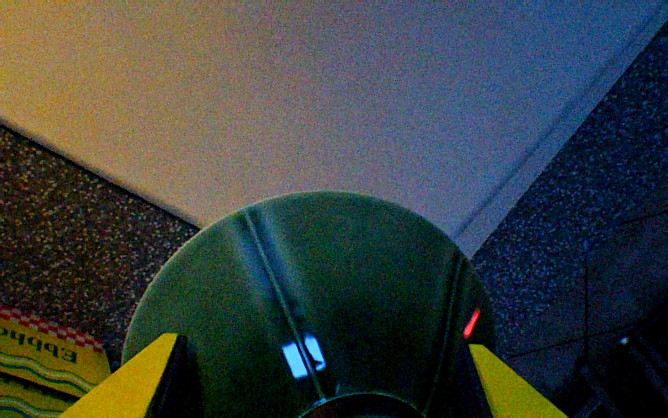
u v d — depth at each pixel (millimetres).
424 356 190
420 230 219
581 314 1784
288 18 424
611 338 1841
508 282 556
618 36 465
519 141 490
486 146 488
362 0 427
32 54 410
